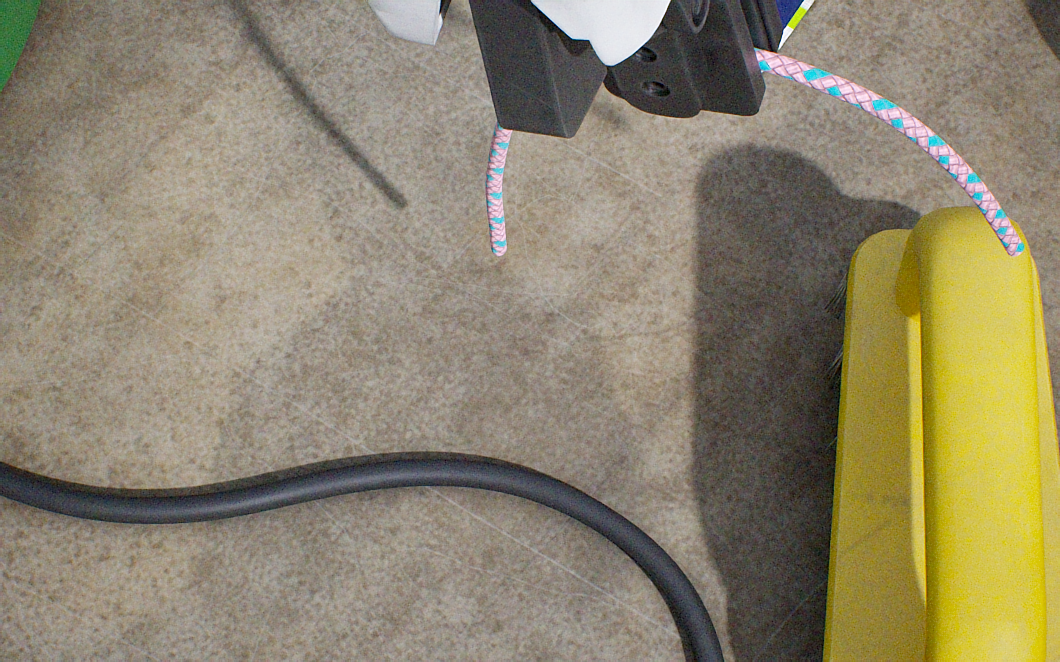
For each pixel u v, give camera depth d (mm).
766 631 585
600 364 611
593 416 606
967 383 519
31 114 638
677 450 602
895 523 557
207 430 605
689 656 583
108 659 583
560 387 609
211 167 632
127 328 615
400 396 608
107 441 604
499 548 593
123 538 594
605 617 587
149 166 632
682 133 635
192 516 590
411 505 597
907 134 448
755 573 591
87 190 630
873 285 579
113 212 627
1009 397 518
